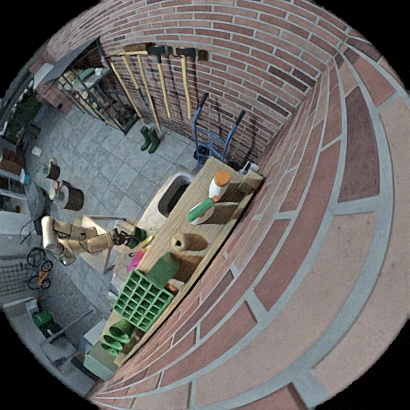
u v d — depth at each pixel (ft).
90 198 6.631
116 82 4.300
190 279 1.653
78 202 6.161
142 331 1.791
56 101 5.364
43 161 7.012
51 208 6.524
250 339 0.316
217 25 1.097
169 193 3.474
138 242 3.539
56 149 7.110
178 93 3.880
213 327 0.562
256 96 2.629
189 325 0.813
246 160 5.770
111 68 3.121
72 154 6.991
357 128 0.305
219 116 4.124
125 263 3.519
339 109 0.485
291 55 1.166
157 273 1.574
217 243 1.662
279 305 0.342
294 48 0.982
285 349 0.179
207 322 0.642
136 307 1.712
